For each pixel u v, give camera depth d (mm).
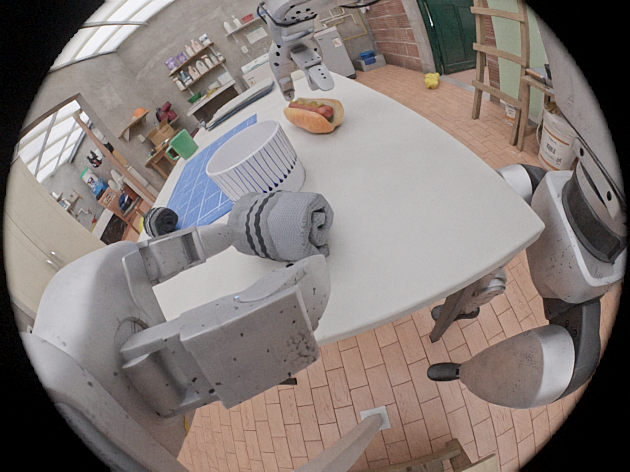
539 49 425
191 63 2409
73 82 920
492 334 583
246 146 284
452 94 1549
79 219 2582
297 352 58
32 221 495
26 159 818
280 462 574
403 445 484
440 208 168
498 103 1203
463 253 139
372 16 2031
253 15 2072
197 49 2182
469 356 586
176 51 2151
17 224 351
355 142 276
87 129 1433
